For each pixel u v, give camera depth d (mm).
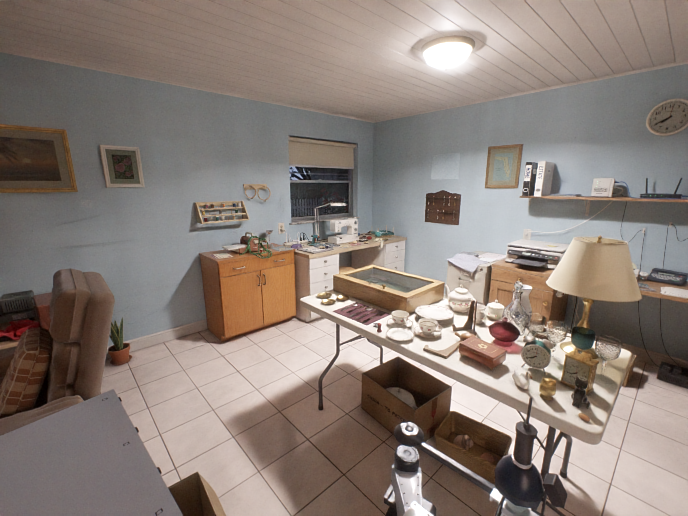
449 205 3689
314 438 1840
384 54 2112
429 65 2309
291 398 2184
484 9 1570
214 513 1190
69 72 2252
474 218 3522
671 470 1632
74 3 1515
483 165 3362
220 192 3108
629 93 2462
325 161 3977
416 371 2098
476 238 3541
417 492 955
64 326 1235
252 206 3359
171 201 2829
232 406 2105
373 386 1948
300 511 1429
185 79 2612
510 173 3165
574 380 1108
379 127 4300
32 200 2232
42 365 1292
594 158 2679
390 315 1736
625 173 2550
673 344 2497
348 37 1868
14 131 2110
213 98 2924
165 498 202
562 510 1433
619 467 1650
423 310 1722
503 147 3169
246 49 2033
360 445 1790
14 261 2222
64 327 1235
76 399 1231
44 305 1772
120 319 2713
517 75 2522
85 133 2364
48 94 2200
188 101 2790
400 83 2720
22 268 2255
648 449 1762
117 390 2270
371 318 1693
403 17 1644
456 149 3553
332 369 2525
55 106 2233
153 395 2216
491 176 3304
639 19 1667
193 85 2771
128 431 256
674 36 1857
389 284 2215
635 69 2392
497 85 2778
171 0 1491
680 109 2264
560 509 1437
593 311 2848
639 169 2486
